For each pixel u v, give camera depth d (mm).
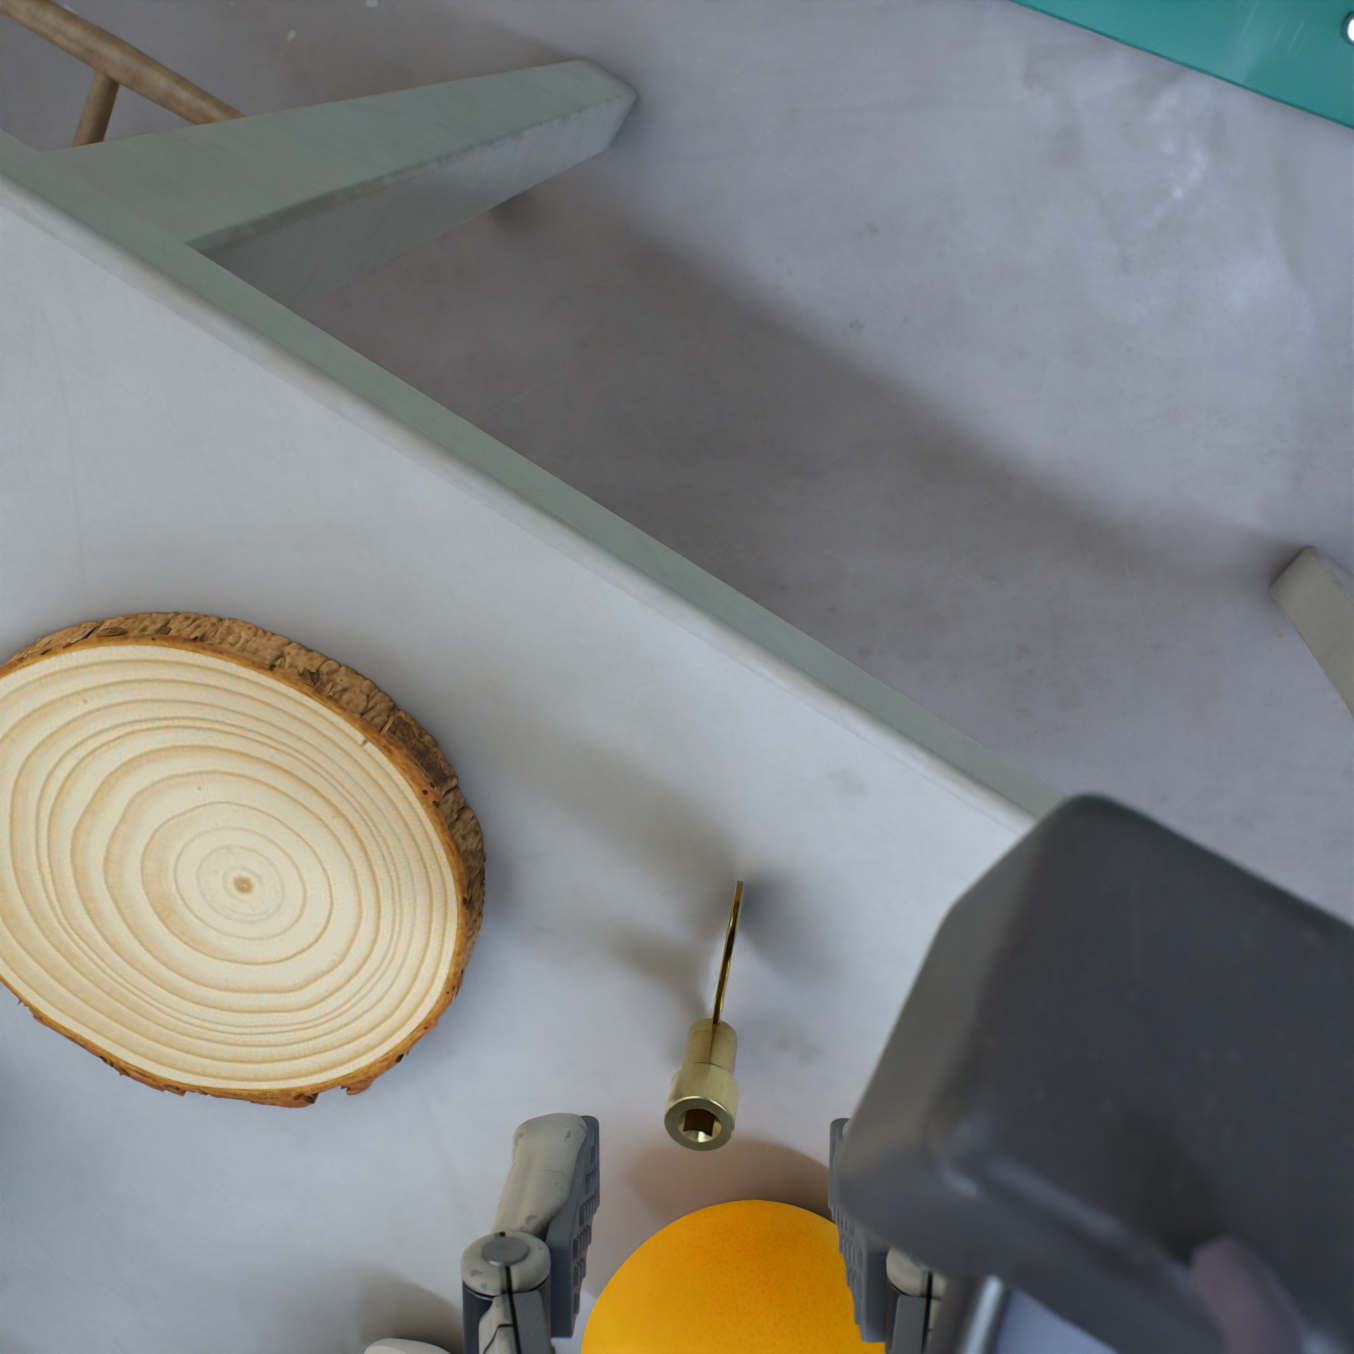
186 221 330
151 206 326
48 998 300
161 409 249
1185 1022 72
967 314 940
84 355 247
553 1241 191
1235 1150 69
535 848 279
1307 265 899
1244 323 919
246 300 252
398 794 266
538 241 957
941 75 880
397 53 917
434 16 904
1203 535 983
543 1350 168
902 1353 168
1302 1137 70
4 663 277
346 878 276
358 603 261
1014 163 896
